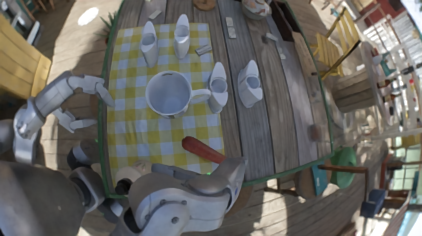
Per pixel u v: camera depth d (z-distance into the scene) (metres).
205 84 0.446
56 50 0.980
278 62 0.521
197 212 0.116
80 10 1.123
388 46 2.340
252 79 0.435
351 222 1.273
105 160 0.346
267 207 1.121
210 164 0.404
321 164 0.754
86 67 1.047
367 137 1.612
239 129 0.443
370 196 1.344
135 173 0.250
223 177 0.175
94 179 0.334
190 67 0.448
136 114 0.391
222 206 0.127
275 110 0.476
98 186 0.330
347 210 1.290
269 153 0.444
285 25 0.509
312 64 0.486
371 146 1.622
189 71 0.445
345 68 1.750
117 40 0.419
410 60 0.705
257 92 0.389
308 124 0.495
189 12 0.495
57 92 0.131
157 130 0.394
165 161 0.382
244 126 0.445
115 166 0.349
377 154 1.650
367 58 0.823
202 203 0.118
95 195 0.296
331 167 0.652
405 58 1.211
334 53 1.077
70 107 0.951
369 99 1.003
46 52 0.935
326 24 1.910
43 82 0.836
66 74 0.141
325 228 1.176
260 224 1.076
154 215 0.090
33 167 0.129
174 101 0.411
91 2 1.173
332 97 1.471
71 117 0.178
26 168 0.105
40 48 0.909
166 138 0.395
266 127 0.458
